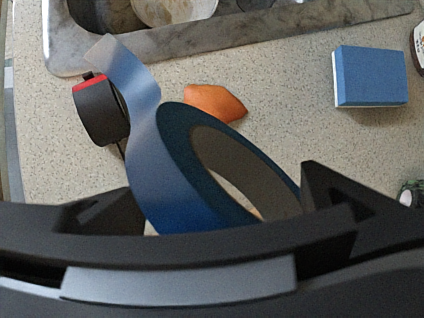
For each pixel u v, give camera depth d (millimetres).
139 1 602
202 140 142
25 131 374
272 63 394
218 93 373
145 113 135
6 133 1029
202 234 52
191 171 93
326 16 410
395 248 54
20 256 53
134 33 411
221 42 401
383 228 59
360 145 353
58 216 63
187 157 100
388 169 337
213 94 372
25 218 63
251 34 403
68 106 384
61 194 348
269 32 404
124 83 164
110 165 359
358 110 368
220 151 149
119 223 89
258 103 378
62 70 395
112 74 168
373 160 344
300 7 416
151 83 151
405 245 54
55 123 377
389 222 60
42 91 391
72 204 90
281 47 401
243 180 149
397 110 364
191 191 85
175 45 402
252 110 375
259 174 146
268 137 364
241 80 388
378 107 367
